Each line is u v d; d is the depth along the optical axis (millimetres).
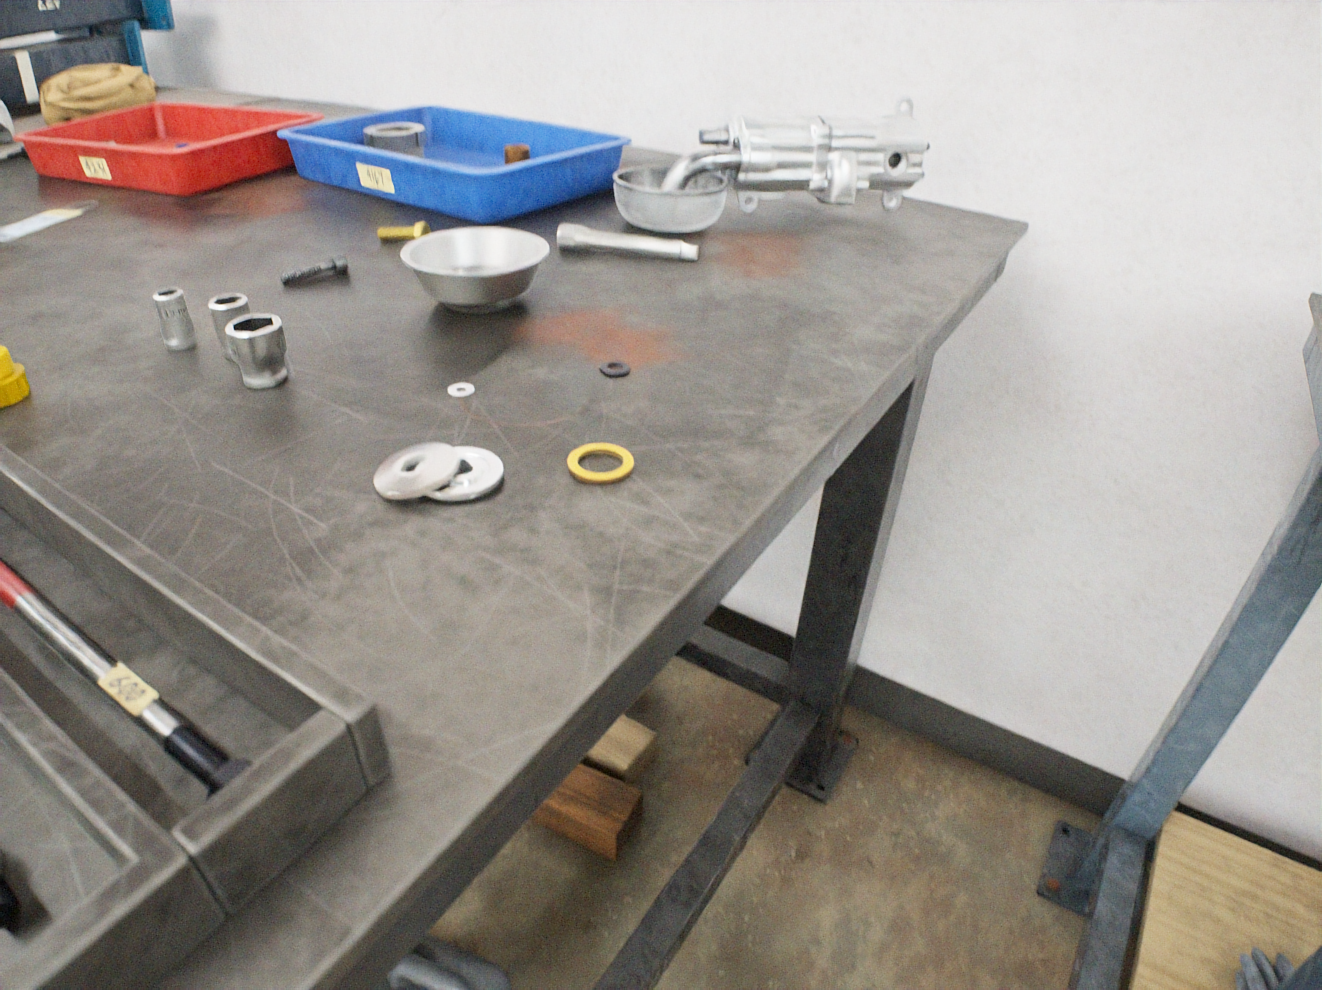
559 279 670
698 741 1411
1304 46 709
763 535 469
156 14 1439
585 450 448
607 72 1143
